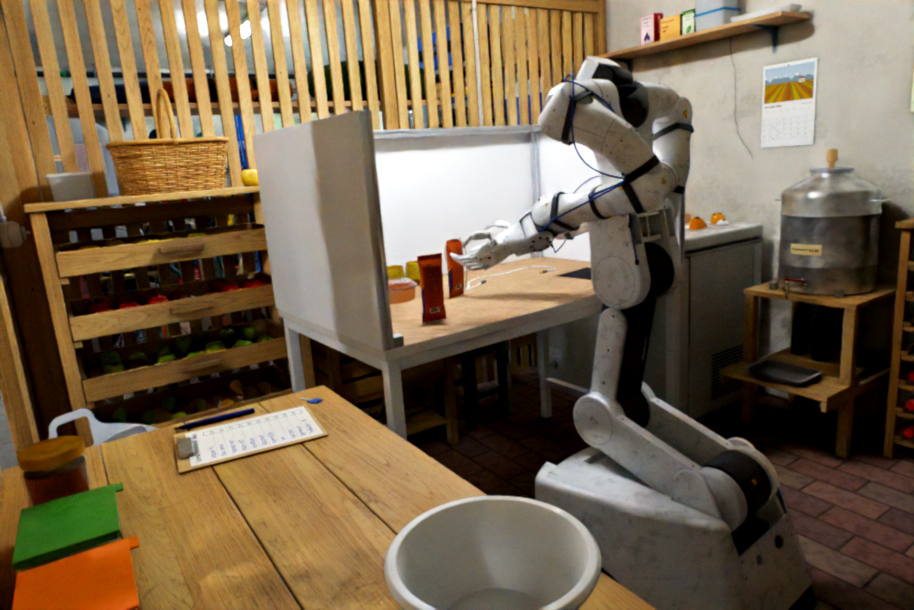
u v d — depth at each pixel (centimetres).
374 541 75.3
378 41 283.1
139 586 70.1
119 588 59.4
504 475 250.9
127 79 232.7
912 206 247.2
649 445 161.4
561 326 328.6
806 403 296.8
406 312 196.2
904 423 263.2
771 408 294.7
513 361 356.3
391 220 239.3
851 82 257.2
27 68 213.7
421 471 91.6
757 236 289.6
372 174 149.1
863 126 256.2
